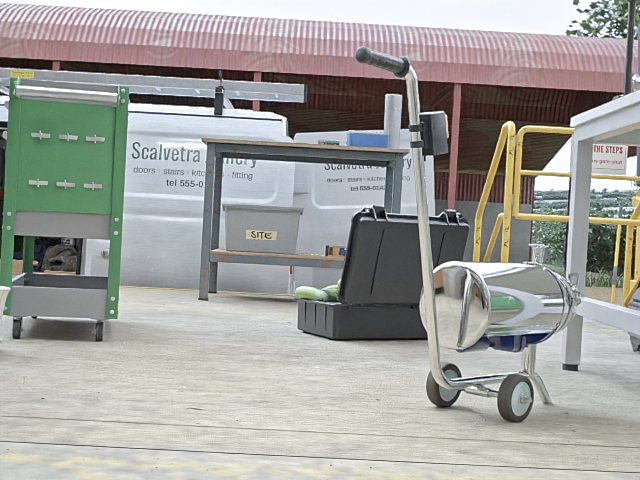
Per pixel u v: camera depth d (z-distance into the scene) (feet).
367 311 11.267
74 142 9.801
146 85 19.657
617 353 11.417
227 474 5.027
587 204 9.662
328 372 8.725
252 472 5.095
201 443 5.691
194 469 5.091
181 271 18.500
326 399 7.359
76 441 5.566
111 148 9.872
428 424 6.613
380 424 6.526
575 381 8.983
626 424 6.991
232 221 16.129
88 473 4.896
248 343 10.495
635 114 7.941
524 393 6.873
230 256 15.737
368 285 10.924
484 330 6.661
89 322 11.673
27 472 4.849
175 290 17.588
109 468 5.015
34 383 7.353
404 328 11.519
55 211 9.783
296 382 8.076
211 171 15.695
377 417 6.763
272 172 18.759
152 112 19.359
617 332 14.067
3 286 9.108
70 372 7.952
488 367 9.620
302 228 19.377
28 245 11.928
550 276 7.295
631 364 10.455
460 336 6.765
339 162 17.351
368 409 7.045
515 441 6.215
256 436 5.958
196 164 18.747
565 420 7.023
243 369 8.629
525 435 6.417
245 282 18.525
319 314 11.401
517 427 6.672
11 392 6.940
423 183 6.501
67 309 9.829
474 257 20.592
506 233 17.697
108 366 8.377
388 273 10.995
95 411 6.439
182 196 18.615
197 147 18.831
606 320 8.417
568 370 9.696
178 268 18.499
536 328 7.104
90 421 6.123
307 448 5.711
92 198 9.849
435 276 6.933
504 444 6.108
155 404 6.795
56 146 9.768
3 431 5.712
